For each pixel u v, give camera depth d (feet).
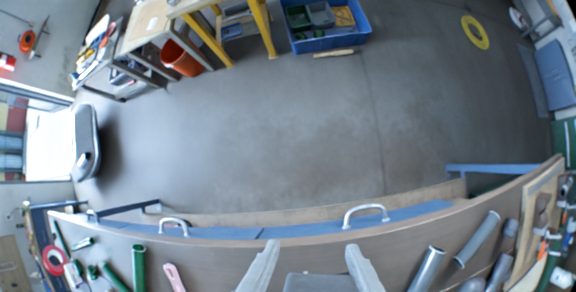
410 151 3.492
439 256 0.717
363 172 3.635
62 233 1.390
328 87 3.820
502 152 2.961
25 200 2.563
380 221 1.302
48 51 3.409
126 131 4.625
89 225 1.271
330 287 0.226
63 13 3.517
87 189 4.946
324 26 3.739
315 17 3.909
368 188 3.602
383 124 3.613
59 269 1.149
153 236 1.165
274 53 3.875
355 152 3.679
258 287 0.362
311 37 3.912
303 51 3.804
